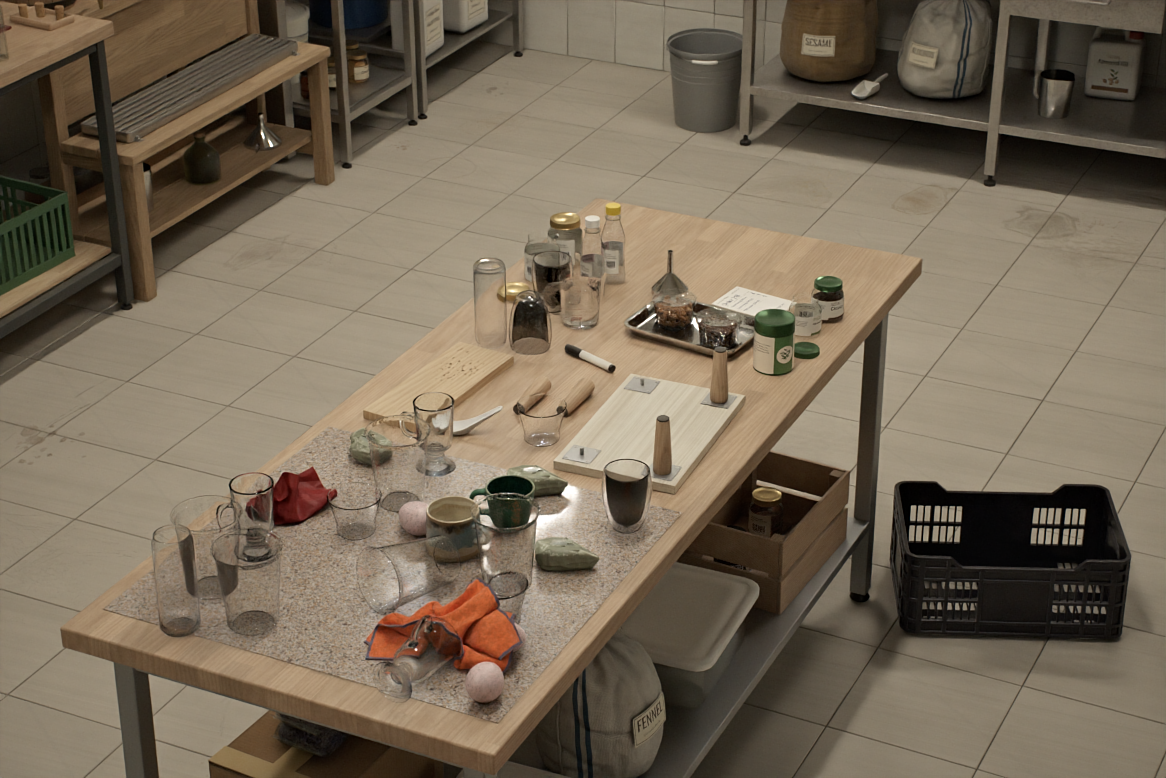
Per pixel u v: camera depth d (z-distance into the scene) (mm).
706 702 4579
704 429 4240
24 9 6311
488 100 8301
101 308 6742
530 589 3782
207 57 7204
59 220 6497
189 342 6540
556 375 4478
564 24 8677
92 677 5061
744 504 5193
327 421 4311
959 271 6957
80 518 5668
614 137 7969
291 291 6846
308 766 4040
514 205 7431
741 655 4726
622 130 8029
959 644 5162
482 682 3461
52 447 5991
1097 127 7412
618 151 7852
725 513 5131
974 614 5243
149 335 6581
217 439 6026
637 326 4665
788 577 4851
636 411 4305
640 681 4243
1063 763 4775
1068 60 7852
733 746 4821
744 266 4935
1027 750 4813
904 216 7336
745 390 4418
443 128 8051
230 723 4903
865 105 7624
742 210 7387
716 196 7492
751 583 4724
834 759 4782
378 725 3465
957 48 7510
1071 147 7853
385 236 7210
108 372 6373
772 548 4794
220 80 7024
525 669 3576
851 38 7718
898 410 6162
